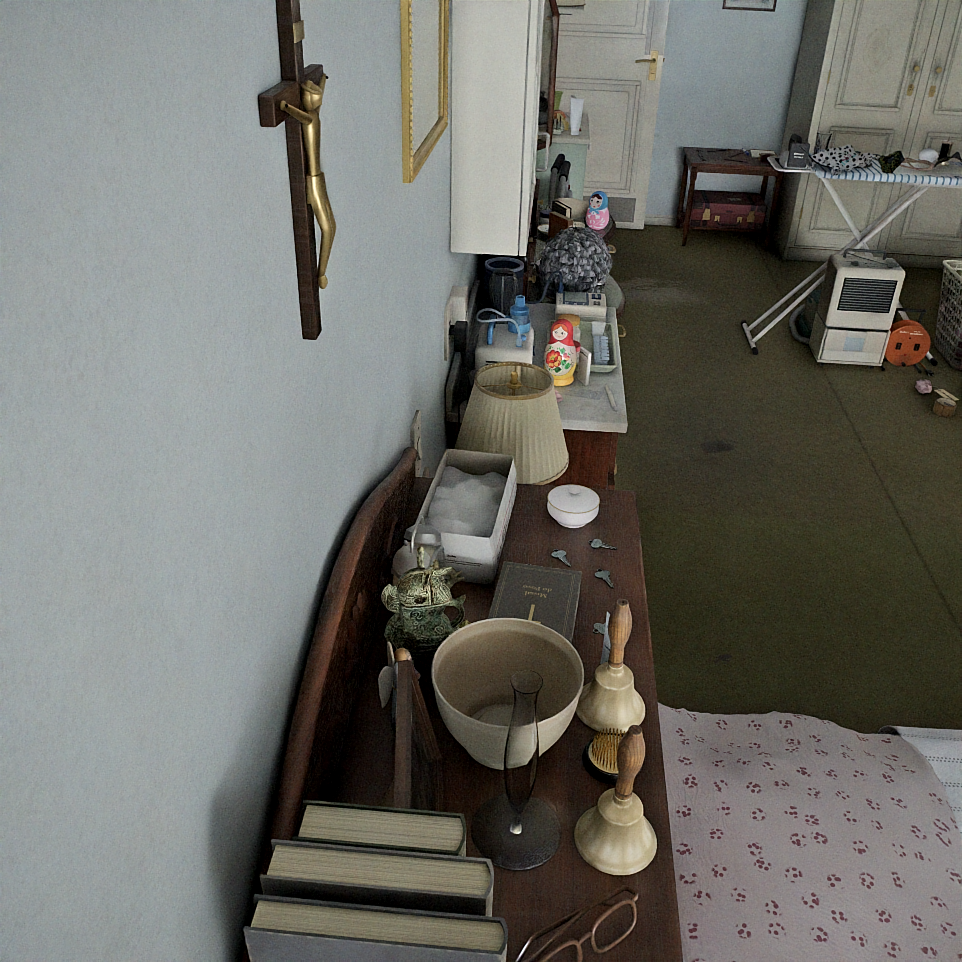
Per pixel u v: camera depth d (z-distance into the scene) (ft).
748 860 4.243
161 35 1.620
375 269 3.802
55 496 1.371
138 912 1.773
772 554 9.944
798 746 4.985
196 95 1.800
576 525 4.452
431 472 6.340
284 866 2.020
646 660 3.717
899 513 10.682
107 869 1.625
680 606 9.170
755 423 12.459
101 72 1.417
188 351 1.855
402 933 1.895
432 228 5.532
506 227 6.396
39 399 1.309
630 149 18.790
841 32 15.964
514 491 4.592
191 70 1.766
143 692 1.739
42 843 1.391
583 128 14.377
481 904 1.970
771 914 4.012
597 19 17.544
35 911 1.380
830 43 16.074
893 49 16.025
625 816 2.857
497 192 6.270
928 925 4.039
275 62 2.283
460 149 6.136
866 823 4.427
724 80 18.408
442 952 1.864
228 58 1.958
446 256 6.382
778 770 4.745
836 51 16.135
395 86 3.971
